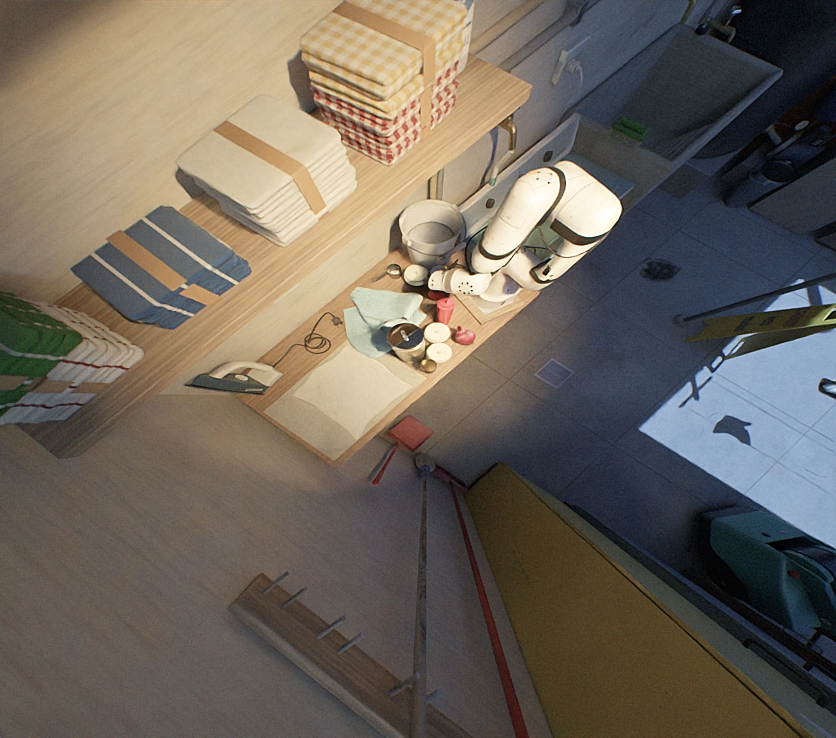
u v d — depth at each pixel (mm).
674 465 1619
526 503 1059
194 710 253
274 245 380
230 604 350
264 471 647
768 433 1631
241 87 336
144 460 471
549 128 972
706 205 1827
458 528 1061
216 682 278
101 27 242
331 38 295
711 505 1587
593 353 1715
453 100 378
